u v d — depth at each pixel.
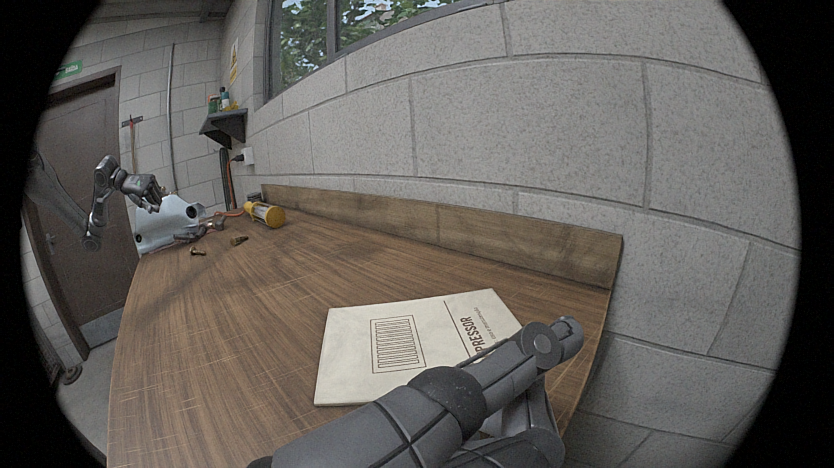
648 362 0.289
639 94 0.224
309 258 0.498
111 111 0.952
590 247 0.325
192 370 0.209
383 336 0.278
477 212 0.438
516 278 0.381
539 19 0.273
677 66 0.165
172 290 0.375
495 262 0.436
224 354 0.243
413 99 0.472
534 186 0.375
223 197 1.833
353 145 0.624
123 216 1.175
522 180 0.386
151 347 0.225
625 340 0.319
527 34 0.296
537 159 0.359
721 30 0.086
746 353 0.139
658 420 0.267
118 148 1.031
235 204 1.677
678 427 0.229
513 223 0.400
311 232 0.648
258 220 0.768
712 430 0.164
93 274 1.037
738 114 0.117
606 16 0.205
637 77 0.216
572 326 0.101
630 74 0.222
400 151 0.532
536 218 0.378
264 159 1.065
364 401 0.197
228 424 0.158
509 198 0.409
